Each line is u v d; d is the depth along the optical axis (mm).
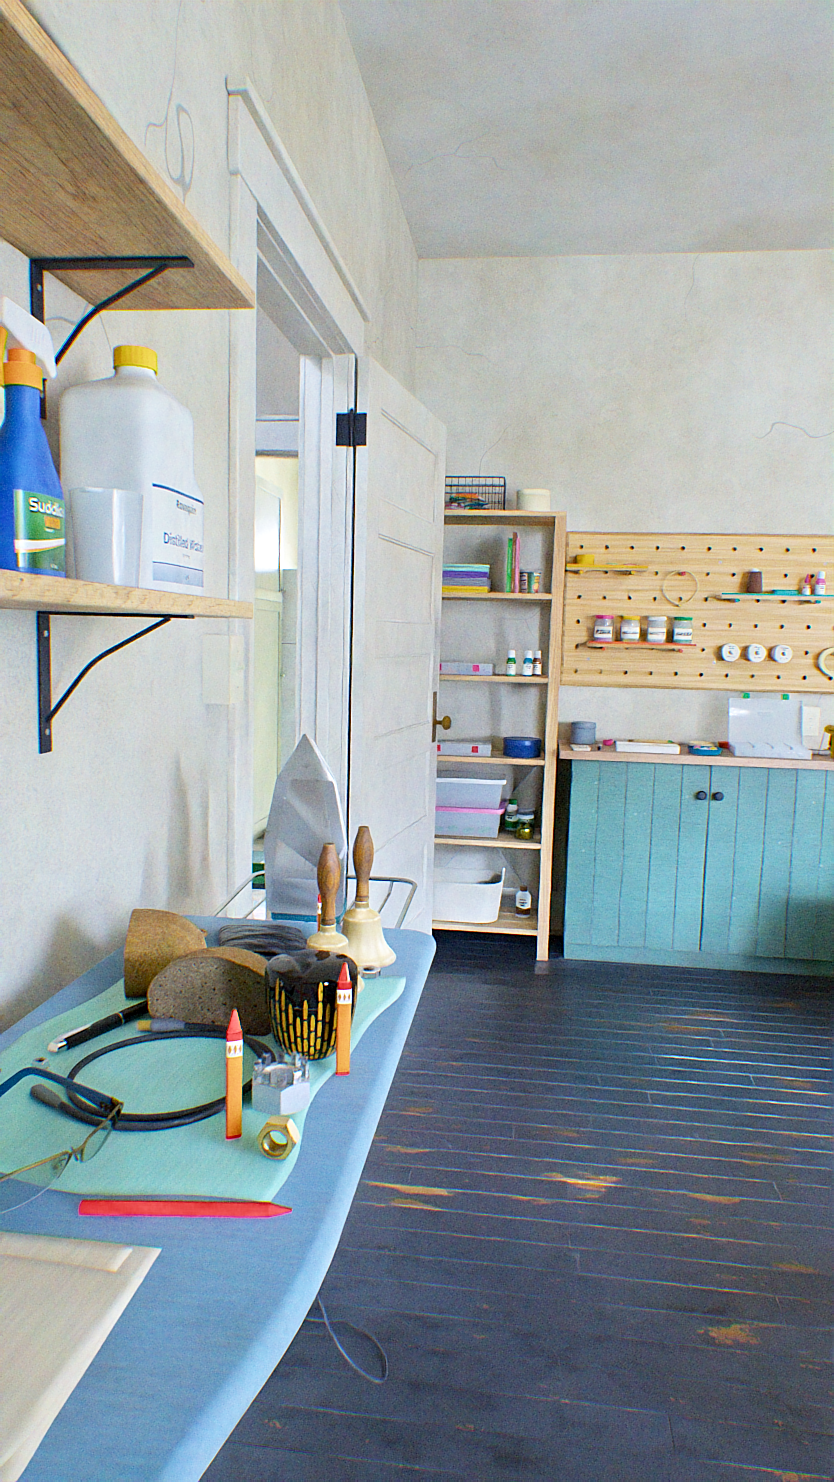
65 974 1164
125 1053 867
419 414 3132
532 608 4018
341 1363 1673
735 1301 1859
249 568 1768
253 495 1774
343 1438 1518
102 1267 574
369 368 2626
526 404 3932
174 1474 442
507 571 3687
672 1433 1546
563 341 3887
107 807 1259
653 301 3828
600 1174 2284
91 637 1195
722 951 3680
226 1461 1472
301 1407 1577
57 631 1110
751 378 3813
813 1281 1924
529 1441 1523
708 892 3663
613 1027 3154
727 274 3783
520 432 3947
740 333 3800
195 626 1553
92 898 1227
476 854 4162
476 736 4106
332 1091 806
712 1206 2169
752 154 3025
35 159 802
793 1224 2111
